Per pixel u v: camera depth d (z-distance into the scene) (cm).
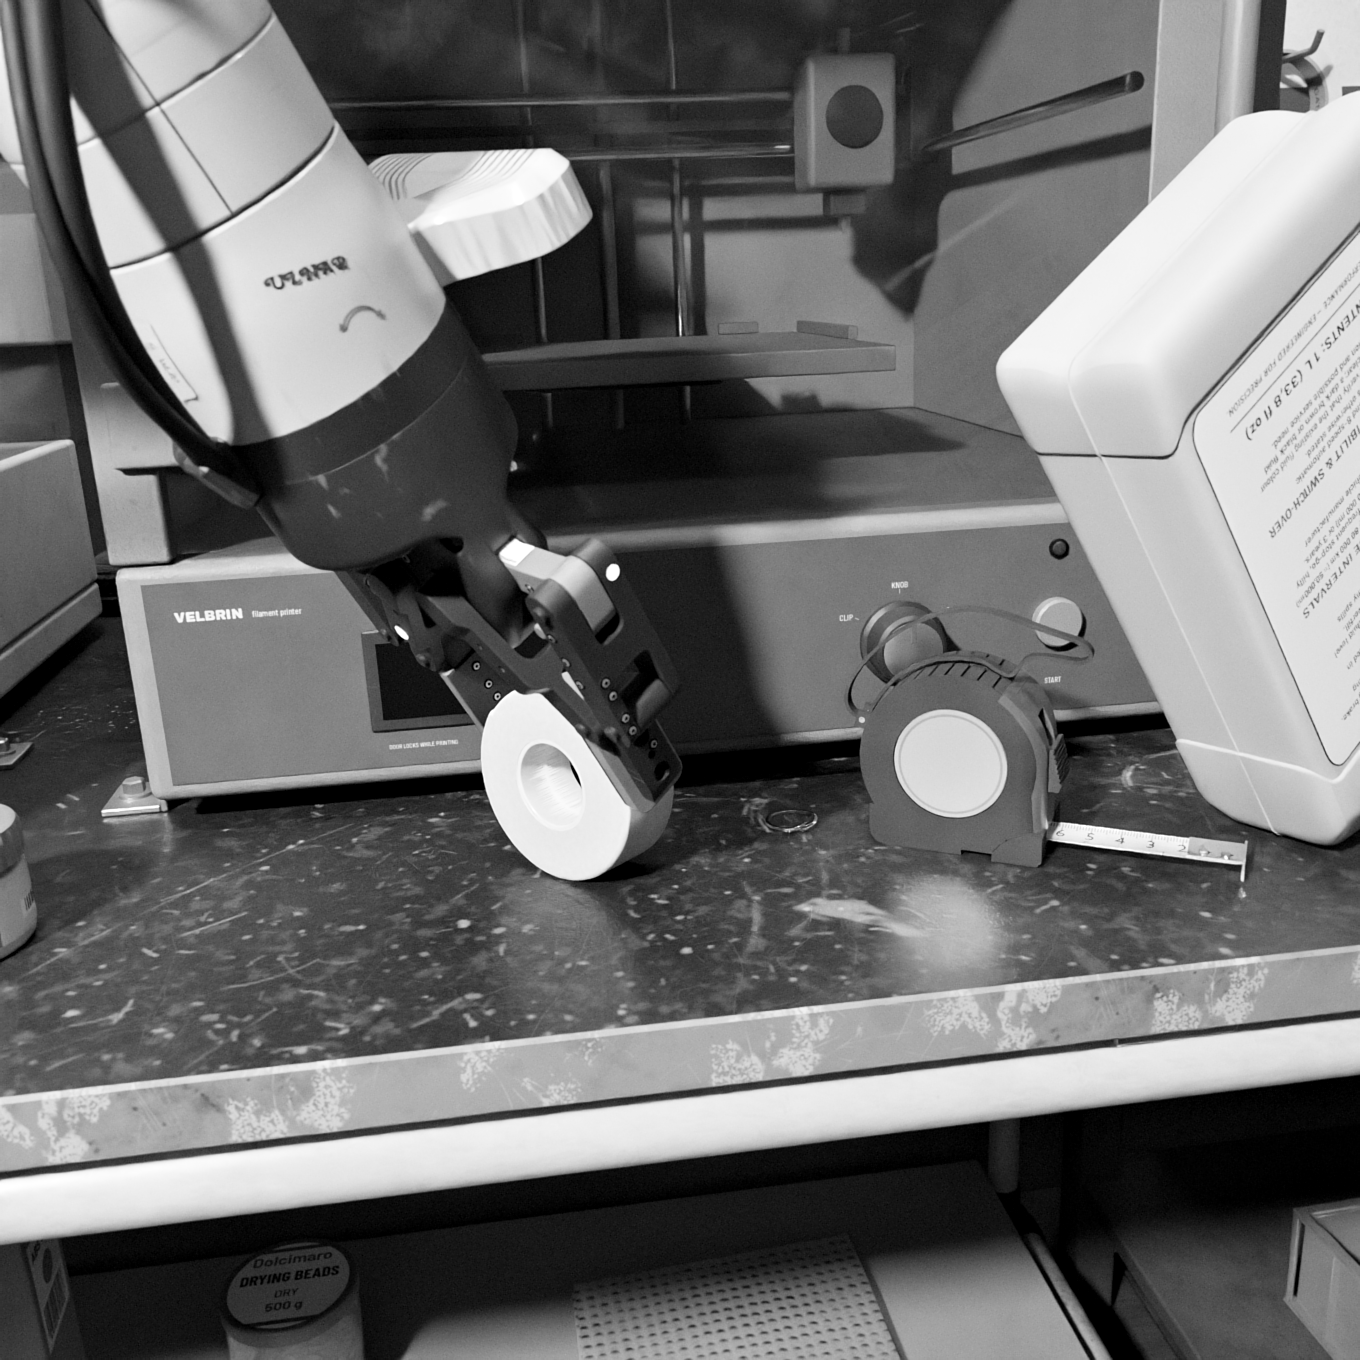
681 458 70.9
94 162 28.4
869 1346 105.3
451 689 46.3
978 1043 38.1
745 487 60.1
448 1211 125.3
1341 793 42.8
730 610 51.6
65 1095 34.6
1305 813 44.0
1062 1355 103.7
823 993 37.8
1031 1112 40.1
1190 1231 116.6
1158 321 35.4
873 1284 111.7
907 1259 114.4
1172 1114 134.0
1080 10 62.0
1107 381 36.0
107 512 47.4
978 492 56.1
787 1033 37.1
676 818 50.5
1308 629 40.4
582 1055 36.4
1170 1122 134.3
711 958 40.0
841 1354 104.7
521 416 88.4
